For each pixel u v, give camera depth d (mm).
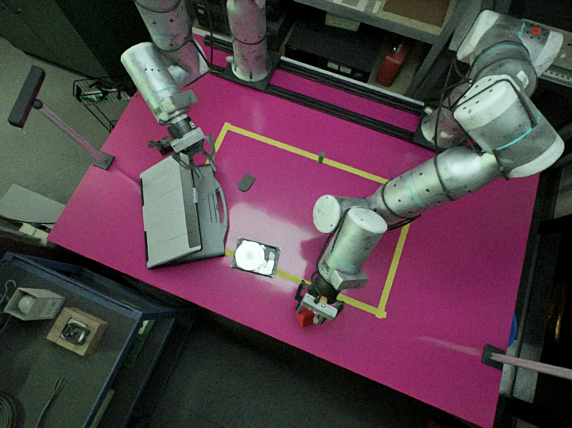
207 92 1235
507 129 528
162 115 831
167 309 1153
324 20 1547
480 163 599
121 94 1659
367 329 992
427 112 1129
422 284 1030
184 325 1558
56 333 853
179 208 949
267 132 1186
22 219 1503
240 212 1100
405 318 1001
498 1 1222
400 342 982
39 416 842
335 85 1227
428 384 949
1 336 897
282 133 1184
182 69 893
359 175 1137
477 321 998
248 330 1703
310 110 1212
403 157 1156
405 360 967
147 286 1632
